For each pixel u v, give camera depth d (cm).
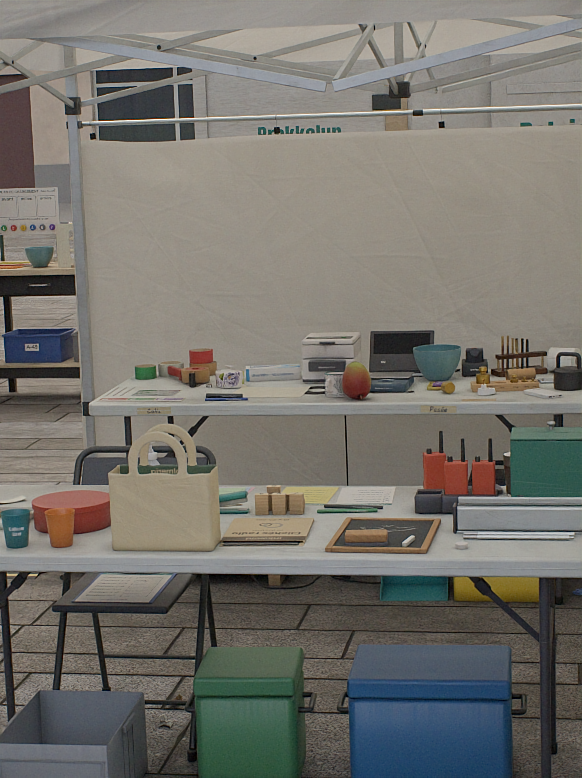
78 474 507.3
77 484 506.2
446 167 670.1
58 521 413.7
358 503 450.4
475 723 437.0
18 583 451.8
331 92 778.3
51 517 413.9
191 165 687.2
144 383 662.2
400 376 631.6
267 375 657.5
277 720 447.6
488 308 676.8
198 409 611.7
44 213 1102.5
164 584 484.3
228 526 430.9
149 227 696.2
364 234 680.0
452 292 678.0
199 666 458.6
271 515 440.9
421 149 670.6
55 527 414.2
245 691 447.1
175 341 701.6
